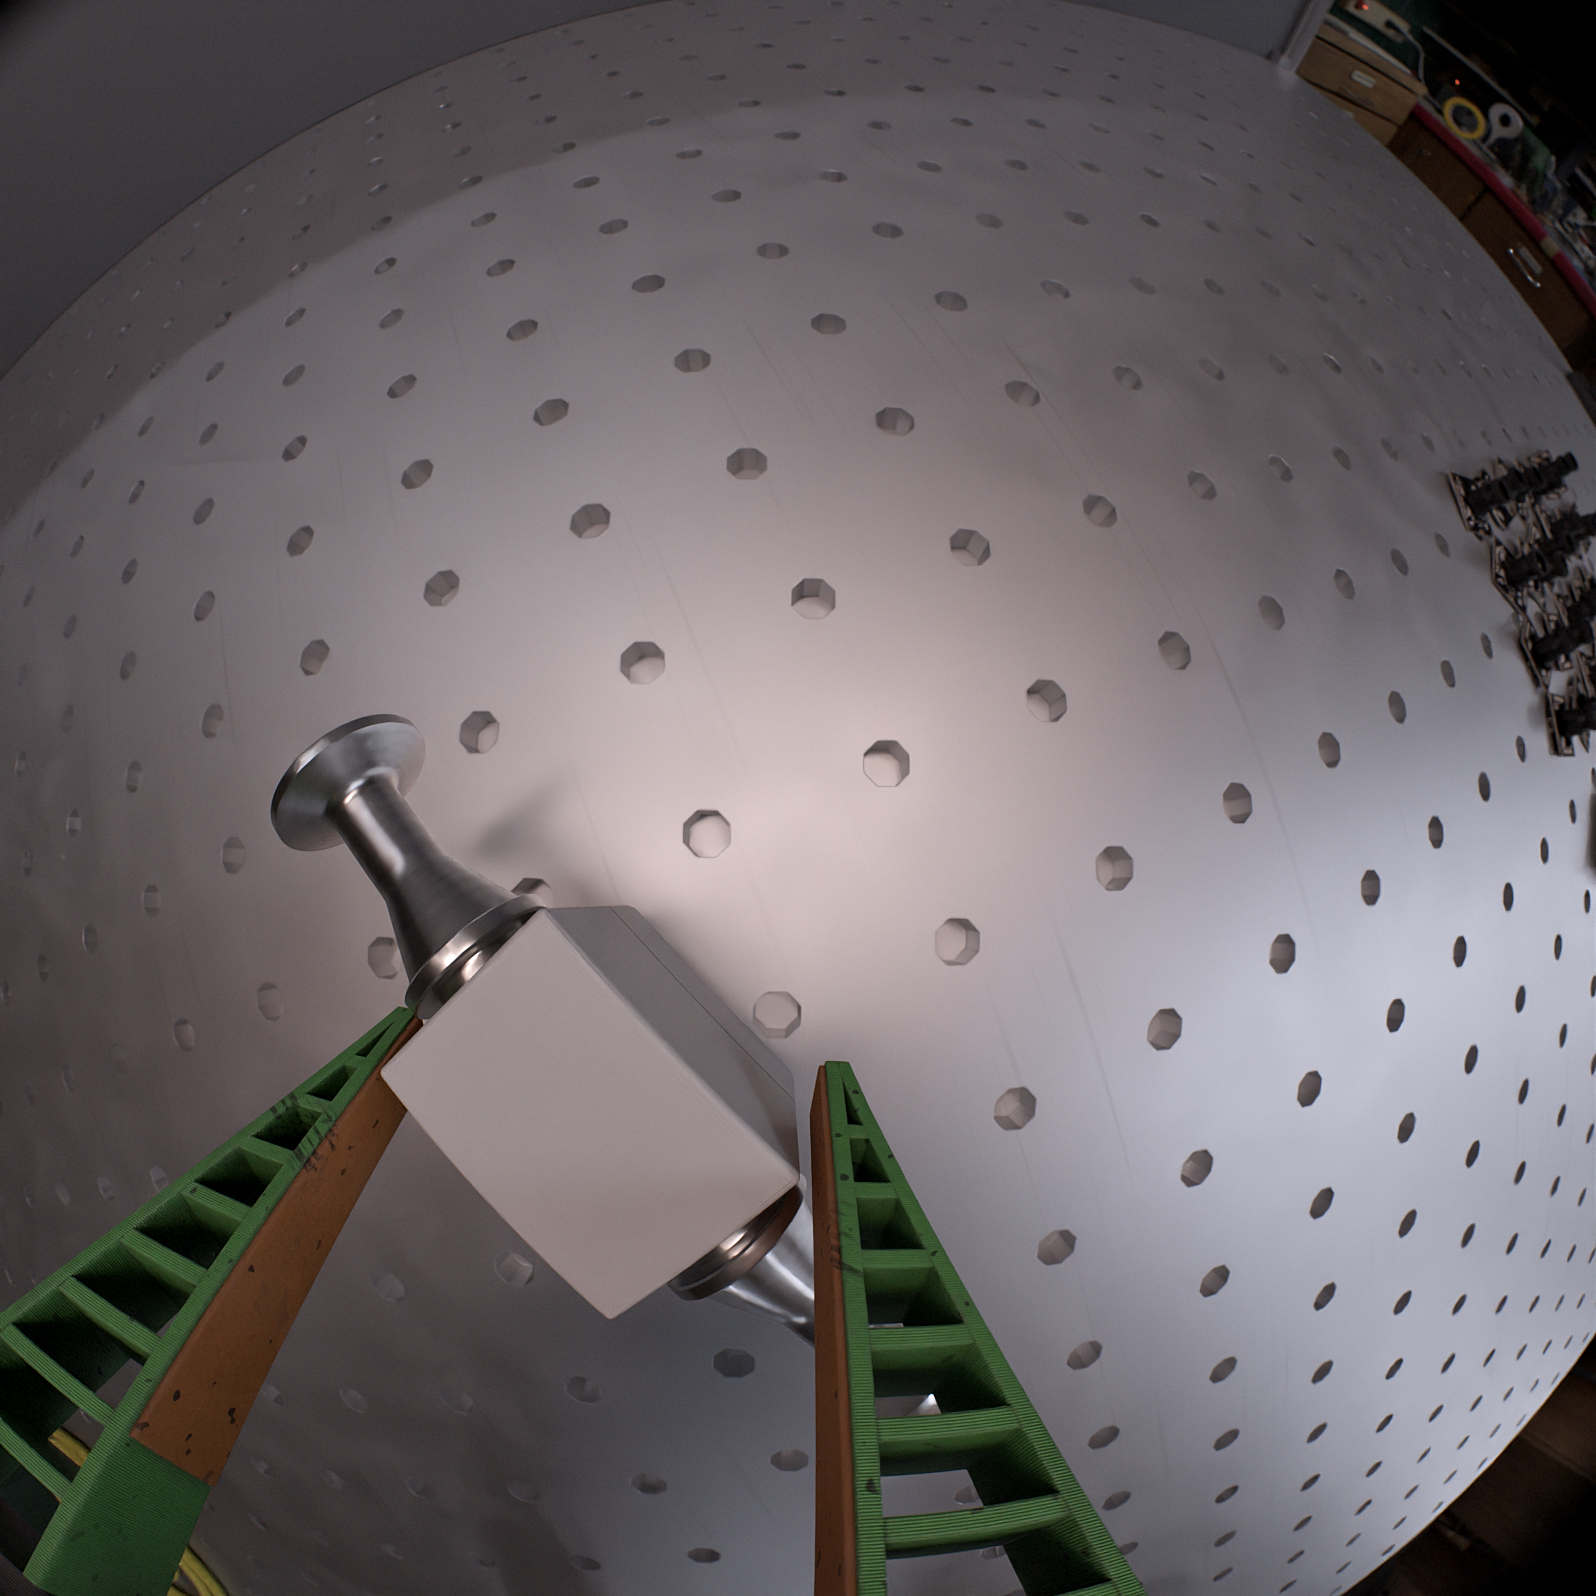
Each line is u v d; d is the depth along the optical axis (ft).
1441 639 0.526
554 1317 0.511
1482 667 0.516
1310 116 0.696
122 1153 0.553
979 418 0.586
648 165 0.671
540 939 0.290
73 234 0.645
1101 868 0.569
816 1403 0.196
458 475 0.613
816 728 0.559
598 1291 0.267
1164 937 0.520
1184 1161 0.492
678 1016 0.334
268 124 0.736
